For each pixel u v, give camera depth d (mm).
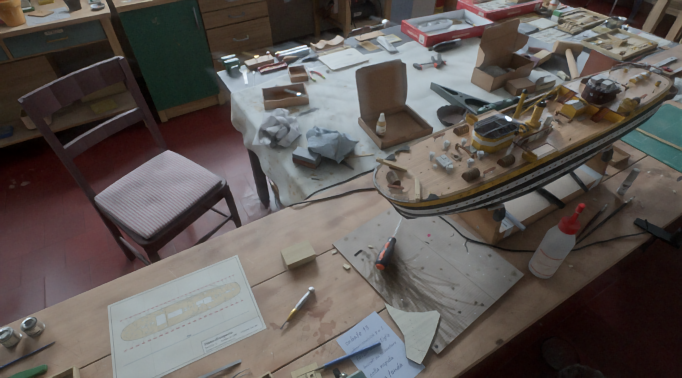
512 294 824
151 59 2388
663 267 1760
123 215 1415
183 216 1442
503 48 1524
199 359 736
